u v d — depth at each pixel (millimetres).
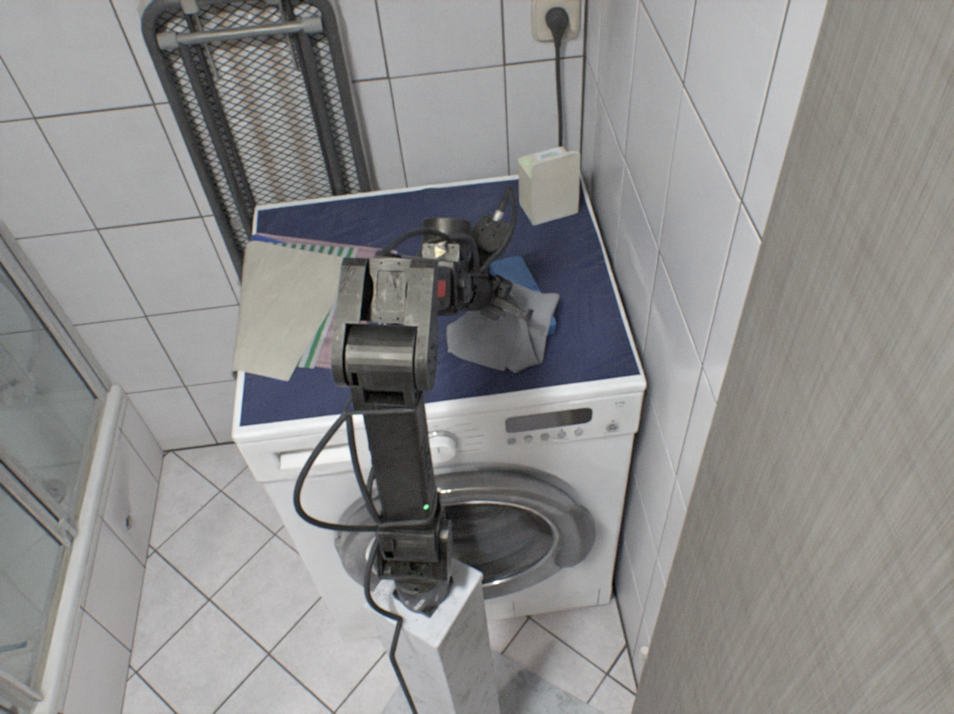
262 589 1887
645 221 1144
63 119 1387
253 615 1847
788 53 631
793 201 588
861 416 503
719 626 892
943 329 404
